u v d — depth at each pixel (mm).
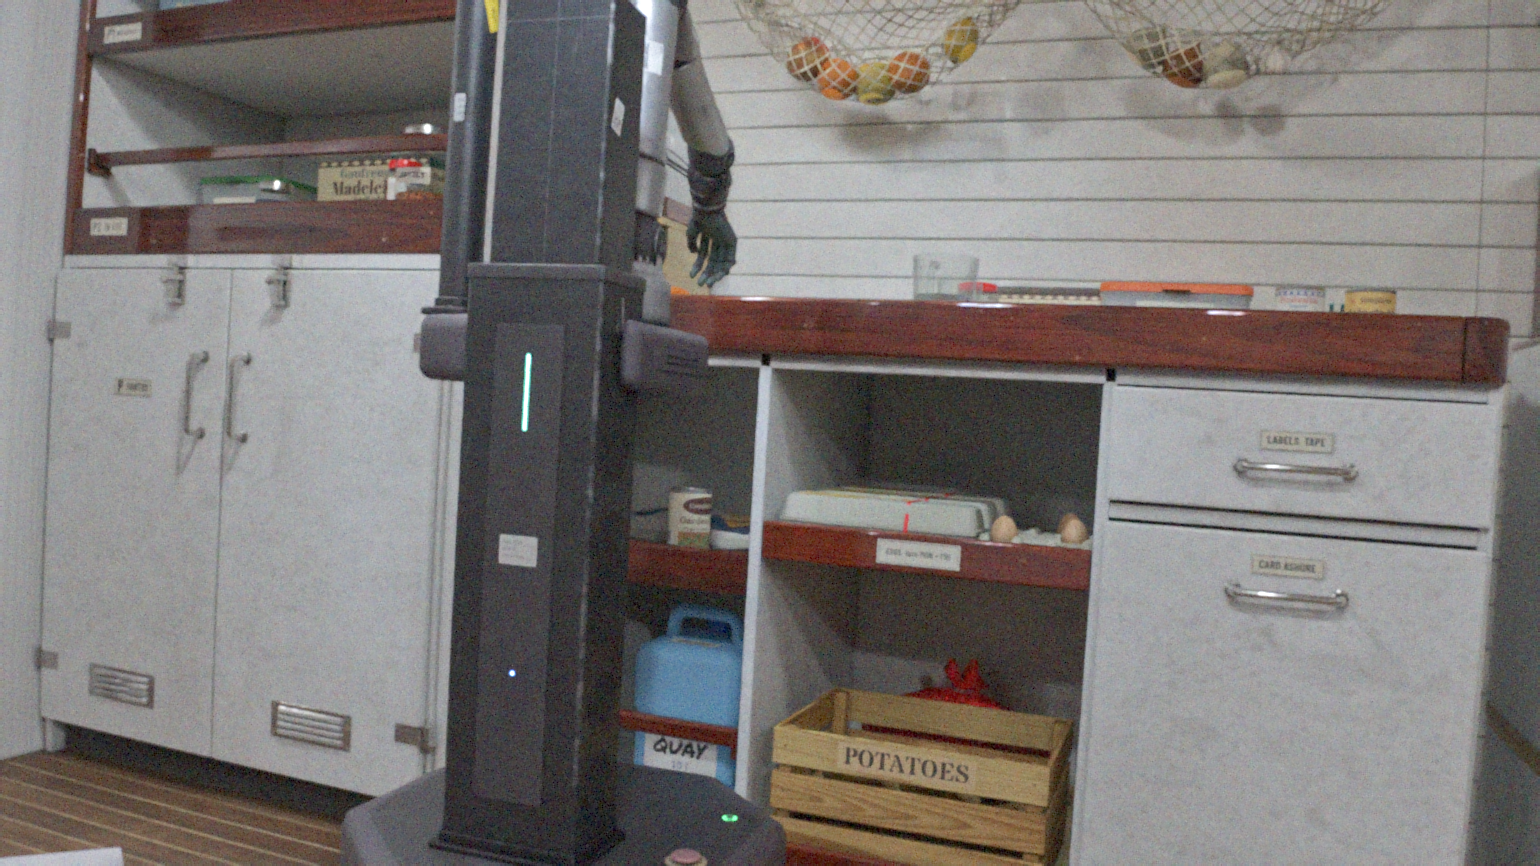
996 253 2165
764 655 1782
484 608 1278
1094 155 2102
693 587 1772
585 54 1262
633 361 1282
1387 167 1931
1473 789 1880
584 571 1247
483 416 1280
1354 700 1435
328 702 1982
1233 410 1488
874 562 1673
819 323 1676
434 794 1466
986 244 2171
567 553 1252
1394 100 1926
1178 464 1511
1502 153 1869
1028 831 1604
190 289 2097
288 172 2738
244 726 2050
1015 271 2152
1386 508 1424
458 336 1338
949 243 2196
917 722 1958
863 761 1688
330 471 1981
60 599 2218
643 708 1897
